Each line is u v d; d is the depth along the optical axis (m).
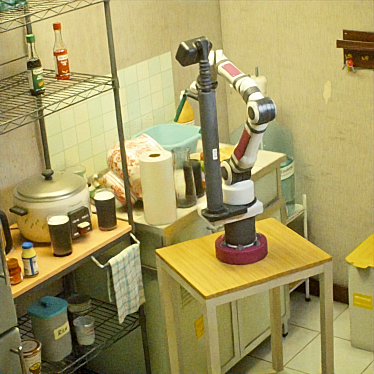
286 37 3.869
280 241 3.070
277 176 3.660
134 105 3.669
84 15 3.361
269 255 2.981
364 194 3.898
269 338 3.926
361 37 3.636
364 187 3.886
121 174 3.165
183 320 3.276
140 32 3.627
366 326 3.716
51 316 2.938
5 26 3.067
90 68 3.433
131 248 3.078
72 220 2.980
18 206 3.003
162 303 3.146
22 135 3.212
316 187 4.039
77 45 3.358
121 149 3.027
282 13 3.840
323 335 3.037
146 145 3.196
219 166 2.803
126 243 3.238
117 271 3.022
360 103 3.759
